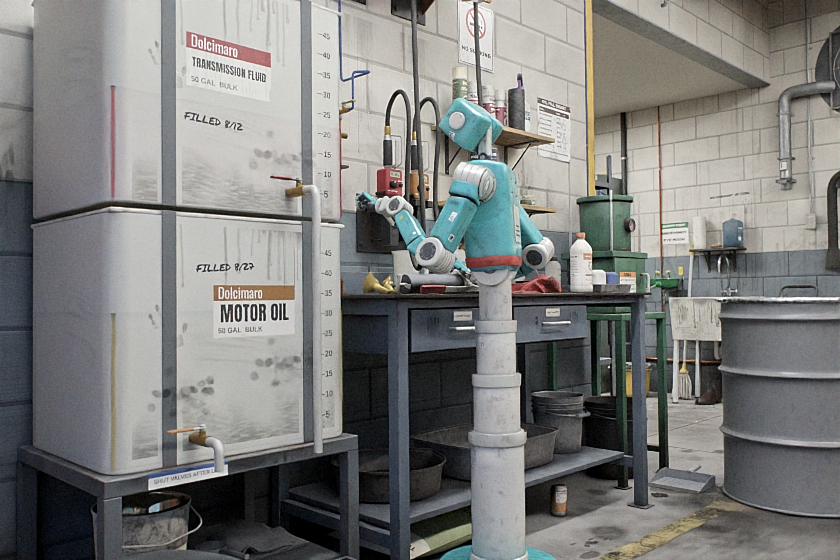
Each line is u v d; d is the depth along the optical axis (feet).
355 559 6.669
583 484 11.461
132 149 5.535
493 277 6.600
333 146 6.889
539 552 7.008
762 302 10.010
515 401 6.656
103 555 5.254
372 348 7.499
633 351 10.296
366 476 7.876
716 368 20.895
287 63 6.545
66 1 6.043
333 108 6.901
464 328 7.518
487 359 6.657
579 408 10.339
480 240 6.581
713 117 21.027
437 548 8.049
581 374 13.145
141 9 5.612
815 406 9.665
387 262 9.921
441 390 10.605
